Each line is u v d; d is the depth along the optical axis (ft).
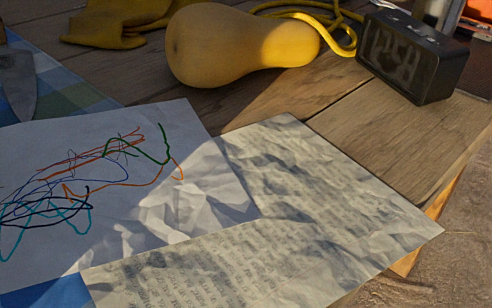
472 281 4.112
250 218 1.183
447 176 1.398
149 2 2.307
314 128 1.558
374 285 4.032
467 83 1.846
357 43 2.131
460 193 5.093
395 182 1.342
